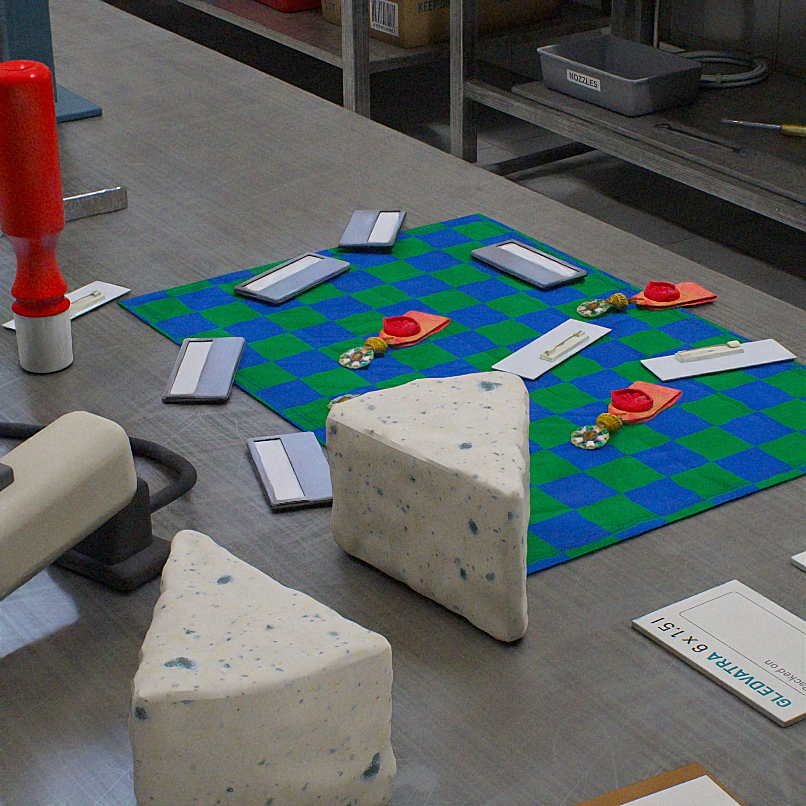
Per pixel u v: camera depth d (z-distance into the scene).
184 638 0.638
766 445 0.908
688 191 3.645
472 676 0.739
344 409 0.794
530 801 0.668
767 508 0.855
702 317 1.050
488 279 1.101
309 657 0.627
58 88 1.443
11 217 0.956
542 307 1.062
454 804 0.667
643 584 0.798
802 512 0.852
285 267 1.111
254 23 3.949
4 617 0.781
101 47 1.569
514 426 0.776
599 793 0.672
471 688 0.731
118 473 0.782
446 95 4.233
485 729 0.707
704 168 3.143
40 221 0.957
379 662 0.636
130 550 0.803
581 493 0.868
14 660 0.753
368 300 1.075
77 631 0.771
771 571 0.806
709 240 3.411
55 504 0.756
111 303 1.079
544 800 0.669
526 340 1.022
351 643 0.634
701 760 0.688
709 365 0.986
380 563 0.799
